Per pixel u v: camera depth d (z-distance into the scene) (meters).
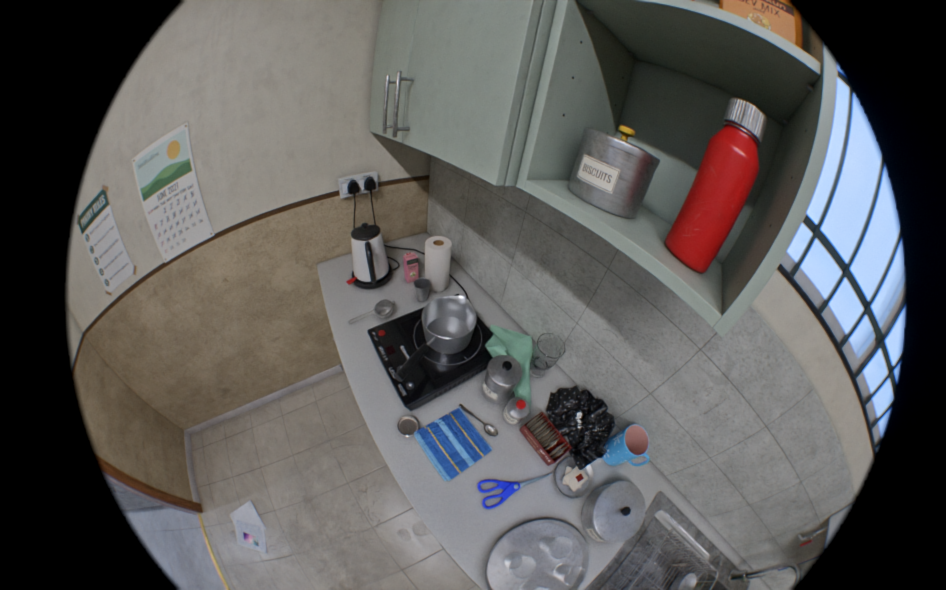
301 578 0.410
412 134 0.483
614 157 0.254
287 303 0.958
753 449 0.255
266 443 0.952
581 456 0.551
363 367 0.670
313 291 1.035
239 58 0.209
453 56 0.285
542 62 0.223
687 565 0.236
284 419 1.121
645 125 0.330
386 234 1.141
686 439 0.437
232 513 0.477
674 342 0.441
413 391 0.593
